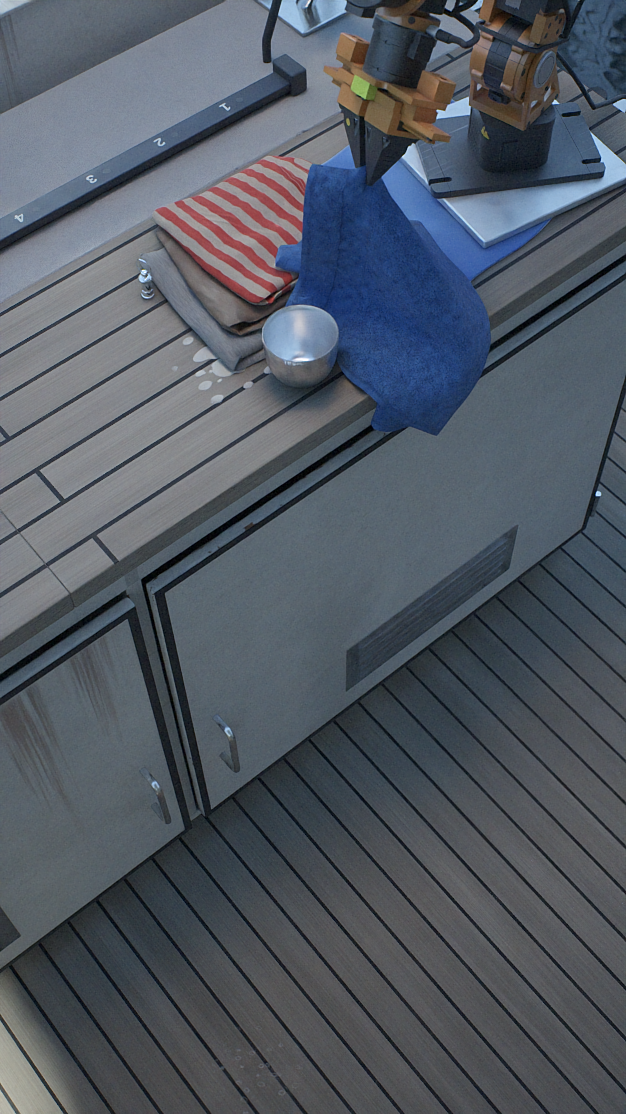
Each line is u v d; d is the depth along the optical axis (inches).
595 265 62.12
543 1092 71.32
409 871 78.21
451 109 63.29
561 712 83.65
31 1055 72.81
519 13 54.32
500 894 77.35
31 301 57.70
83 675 54.69
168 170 62.11
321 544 61.25
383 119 47.48
